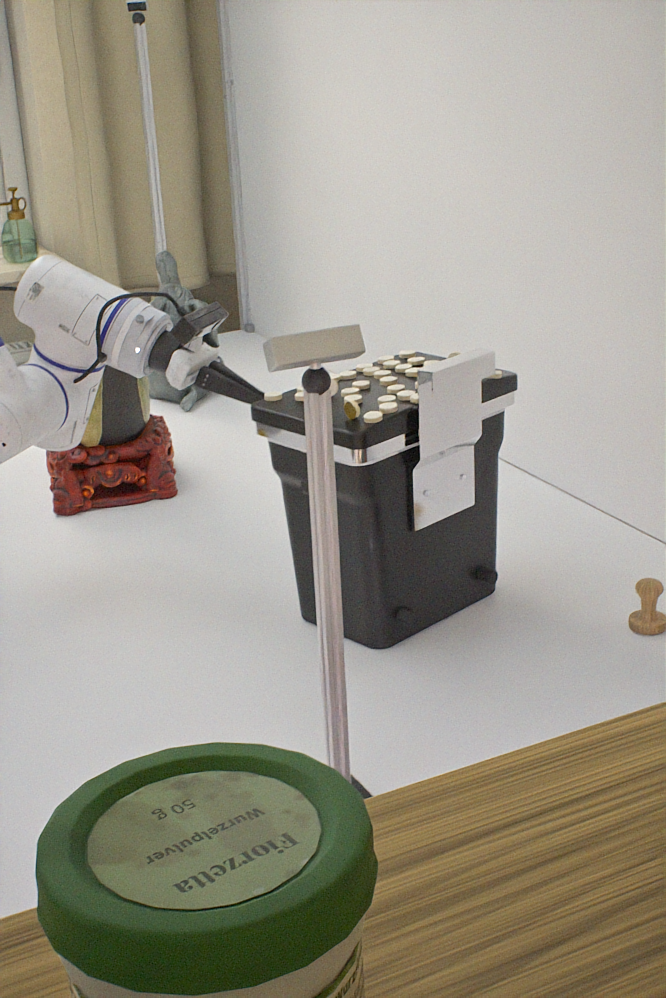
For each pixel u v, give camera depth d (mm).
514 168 2224
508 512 2220
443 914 283
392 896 289
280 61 2887
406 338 2657
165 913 189
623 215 2008
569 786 323
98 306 1864
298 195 2944
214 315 1886
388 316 2703
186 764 224
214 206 3362
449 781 327
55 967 274
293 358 1292
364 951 274
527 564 2036
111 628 1911
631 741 339
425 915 283
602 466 2182
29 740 1652
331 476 1355
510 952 272
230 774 222
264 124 3020
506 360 2362
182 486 2396
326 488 1362
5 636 1905
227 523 2234
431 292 2537
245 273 3272
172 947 185
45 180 3324
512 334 2329
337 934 195
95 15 3107
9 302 3377
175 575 2061
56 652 1854
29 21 3196
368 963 271
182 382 1843
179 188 3219
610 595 1930
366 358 2823
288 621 1905
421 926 280
